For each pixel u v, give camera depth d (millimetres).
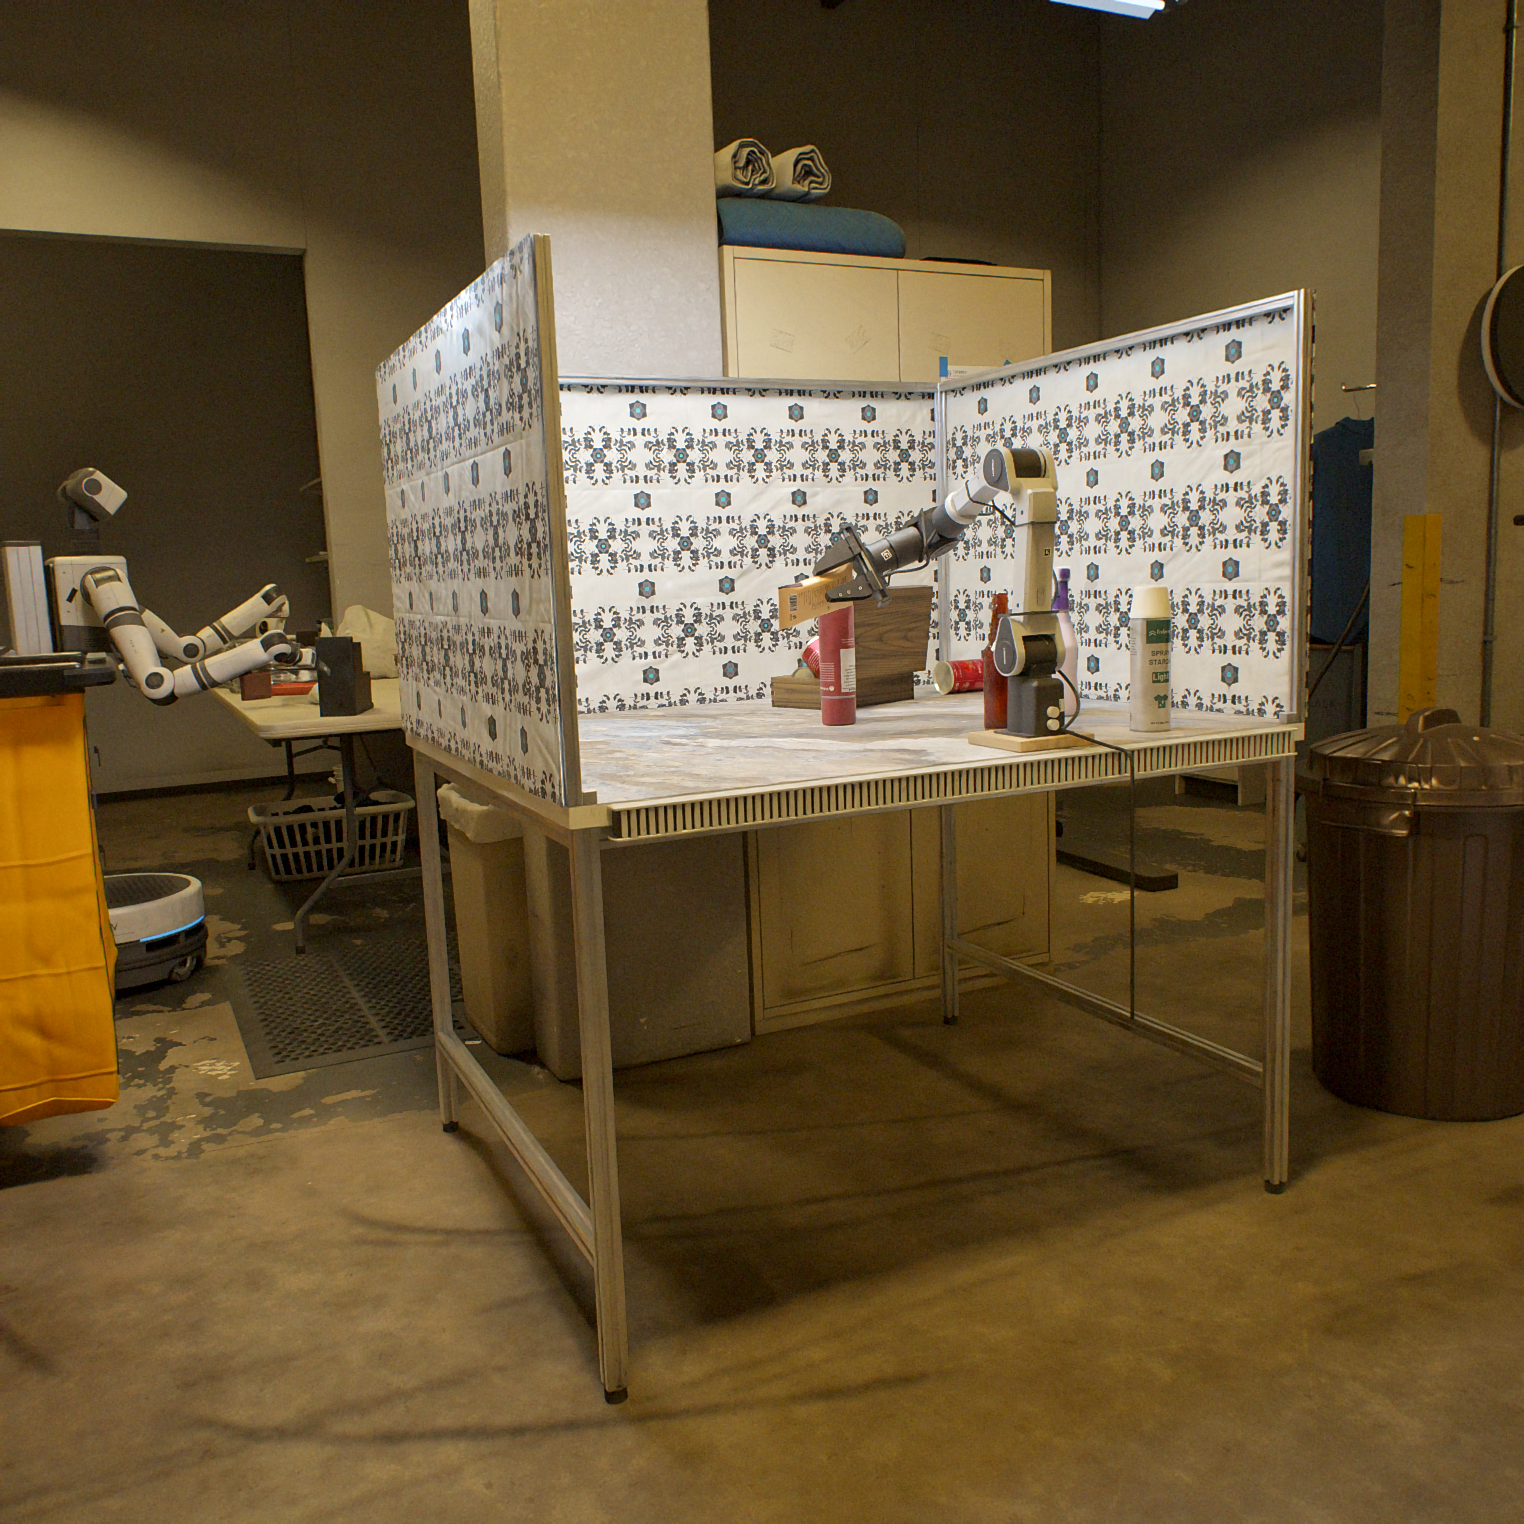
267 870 5309
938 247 6675
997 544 2937
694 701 2894
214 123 5182
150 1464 1720
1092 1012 2719
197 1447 1750
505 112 2673
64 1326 2053
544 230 2733
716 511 2866
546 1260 2194
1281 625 2238
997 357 3297
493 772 1986
